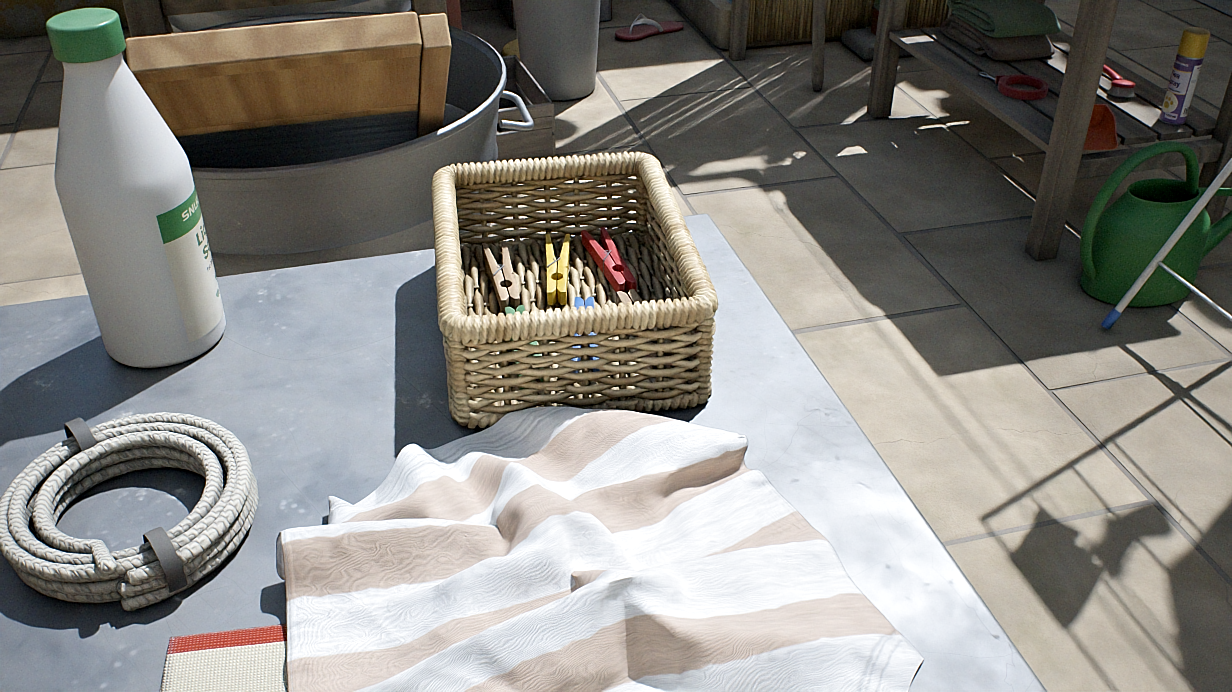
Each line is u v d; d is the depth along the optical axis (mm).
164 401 636
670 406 624
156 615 504
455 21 3046
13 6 3551
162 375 656
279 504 565
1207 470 1829
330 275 750
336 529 510
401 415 624
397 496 555
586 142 2894
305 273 752
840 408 628
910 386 2024
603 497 542
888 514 557
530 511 510
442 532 517
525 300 703
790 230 2504
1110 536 1704
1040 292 2286
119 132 590
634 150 2853
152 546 497
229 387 646
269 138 1153
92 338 689
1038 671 1493
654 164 727
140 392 643
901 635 490
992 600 1598
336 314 710
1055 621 1565
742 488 562
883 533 546
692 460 559
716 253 772
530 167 731
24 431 613
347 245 1176
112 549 538
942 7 3504
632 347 602
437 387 646
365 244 1187
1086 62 2141
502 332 577
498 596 490
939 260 2393
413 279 745
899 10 2859
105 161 590
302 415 625
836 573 518
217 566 522
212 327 671
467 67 1432
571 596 459
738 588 492
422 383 649
